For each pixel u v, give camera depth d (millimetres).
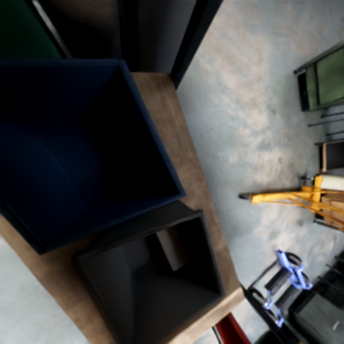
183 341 513
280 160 987
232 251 870
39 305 492
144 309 331
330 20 1087
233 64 743
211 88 701
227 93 744
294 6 901
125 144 366
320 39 1055
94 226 213
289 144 1014
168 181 309
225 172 789
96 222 228
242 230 891
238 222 869
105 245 220
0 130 212
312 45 1020
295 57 952
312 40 1014
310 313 1109
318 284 1441
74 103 265
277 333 491
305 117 1067
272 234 1029
